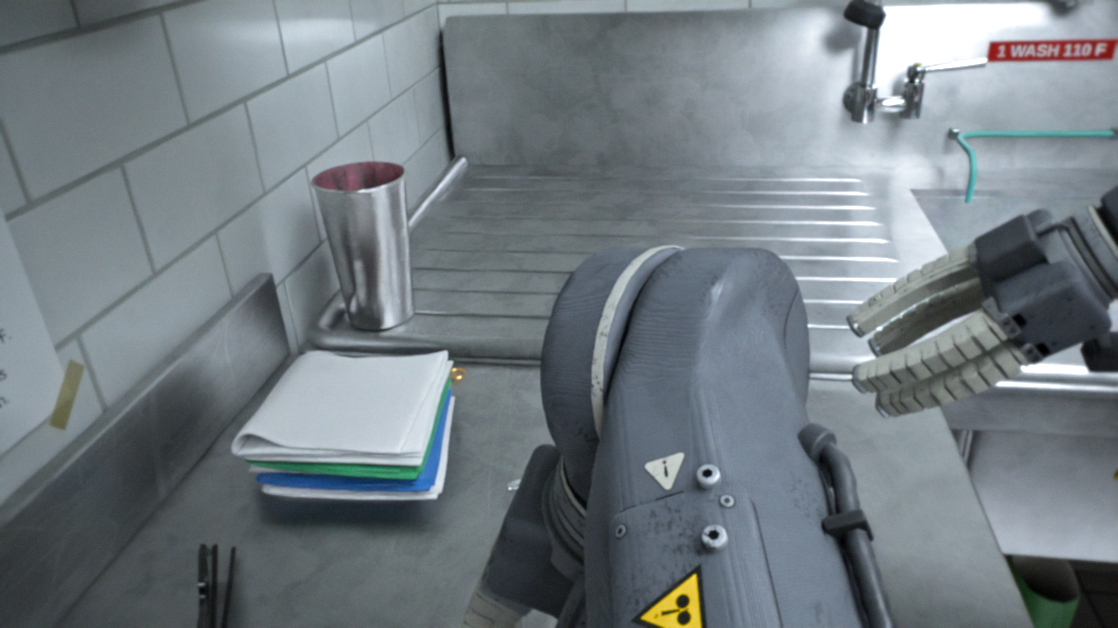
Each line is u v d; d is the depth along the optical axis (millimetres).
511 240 1184
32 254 586
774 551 206
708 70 1365
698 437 231
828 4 1338
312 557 644
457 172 1443
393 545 651
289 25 934
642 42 1361
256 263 882
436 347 902
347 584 617
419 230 1235
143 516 685
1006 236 555
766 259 278
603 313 273
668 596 202
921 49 1298
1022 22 1265
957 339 561
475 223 1249
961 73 1304
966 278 612
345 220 892
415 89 1348
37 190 588
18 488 581
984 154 1355
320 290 1034
